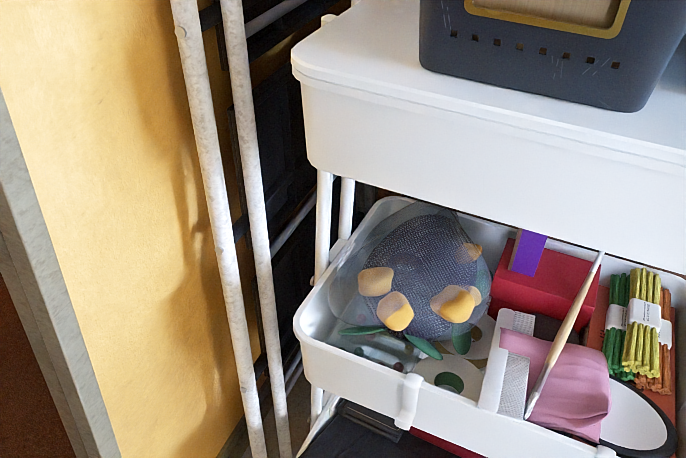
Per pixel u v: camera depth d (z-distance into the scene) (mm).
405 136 420
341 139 446
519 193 409
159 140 585
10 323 1216
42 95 438
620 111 371
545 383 578
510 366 586
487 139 393
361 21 486
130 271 600
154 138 577
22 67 415
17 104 420
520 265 675
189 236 689
